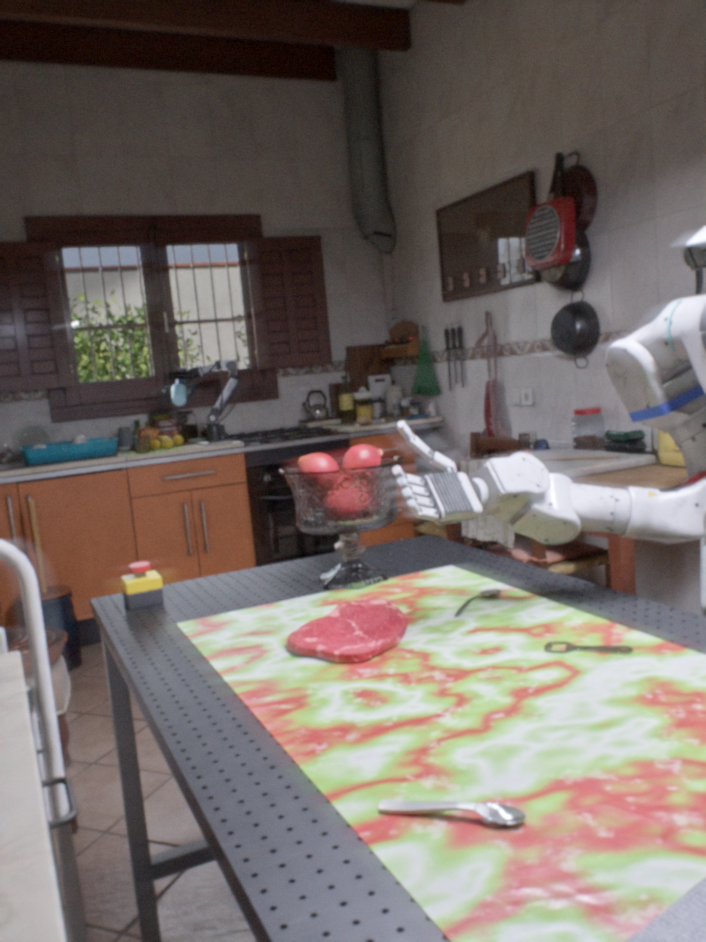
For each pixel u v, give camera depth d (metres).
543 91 3.555
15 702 0.894
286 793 0.836
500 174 3.909
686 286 2.992
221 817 0.802
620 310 3.310
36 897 0.542
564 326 3.489
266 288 4.747
